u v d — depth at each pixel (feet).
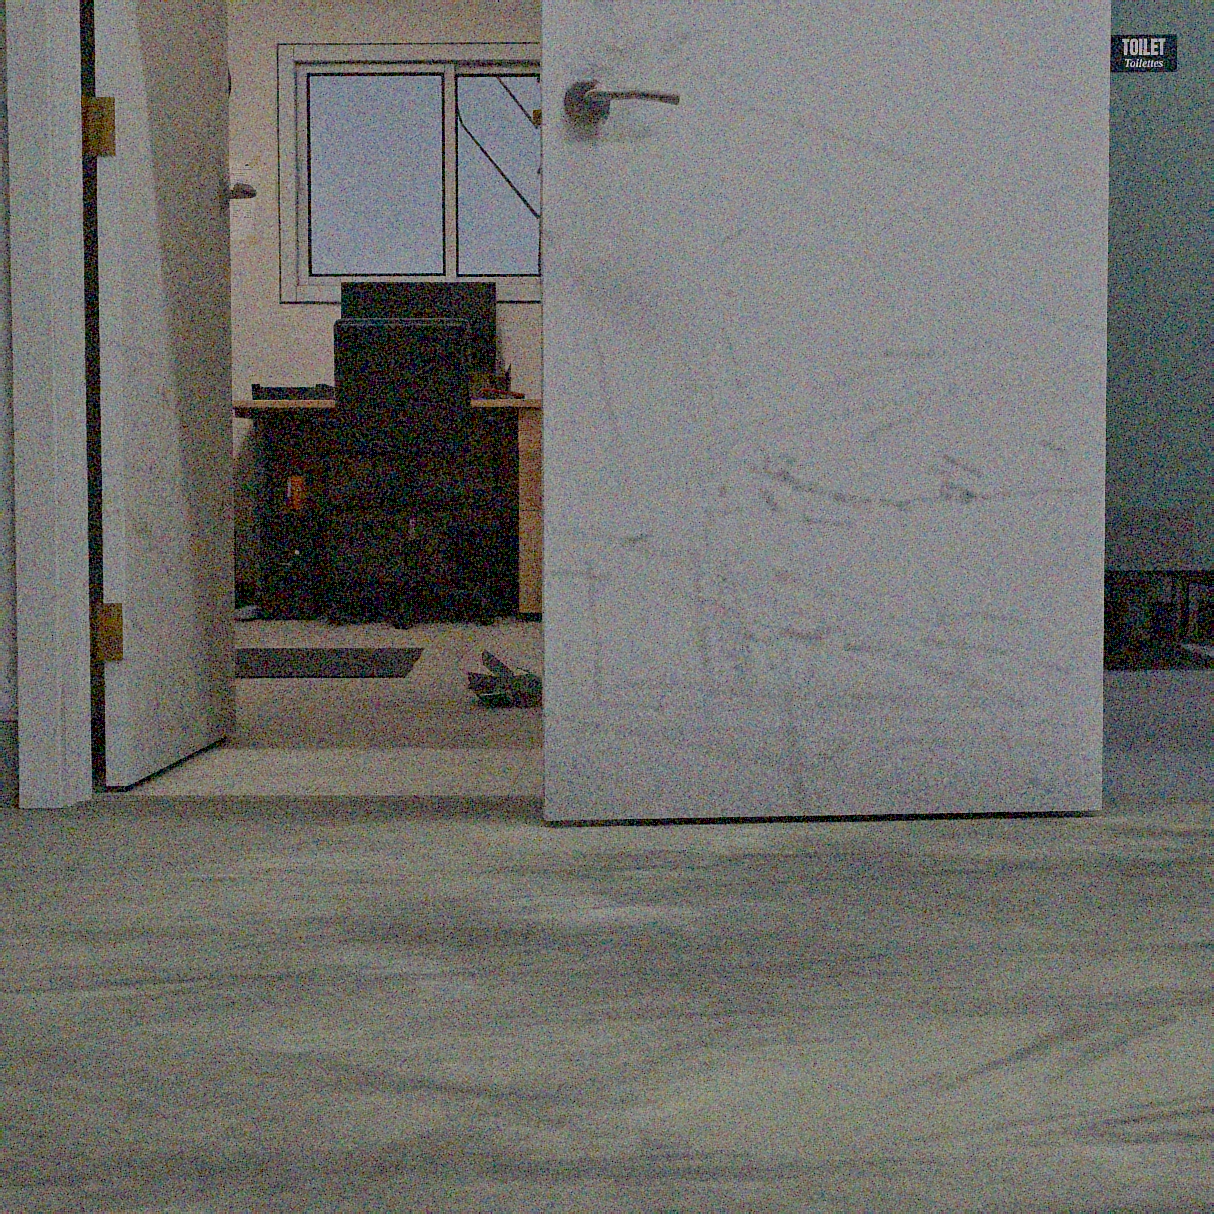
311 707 16.270
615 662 10.742
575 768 10.749
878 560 10.855
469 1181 5.405
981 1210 5.189
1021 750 10.985
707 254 10.683
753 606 10.800
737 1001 7.229
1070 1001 7.225
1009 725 10.971
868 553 10.848
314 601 26.109
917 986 7.436
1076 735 11.011
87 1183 5.400
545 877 9.440
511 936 8.245
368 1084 6.261
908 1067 6.428
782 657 10.829
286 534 25.813
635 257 10.646
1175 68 18.719
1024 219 10.841
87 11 12.356
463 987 7.432
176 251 12.957
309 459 27.126
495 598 26.396
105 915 8.656
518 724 15.149
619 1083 6.265
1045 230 10.856
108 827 10.798
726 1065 6.452
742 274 10.706
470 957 7.890
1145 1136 5.764
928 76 10.752
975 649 10.932
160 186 12.606
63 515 11.355
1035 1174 5.453
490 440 27.063
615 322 10.652
